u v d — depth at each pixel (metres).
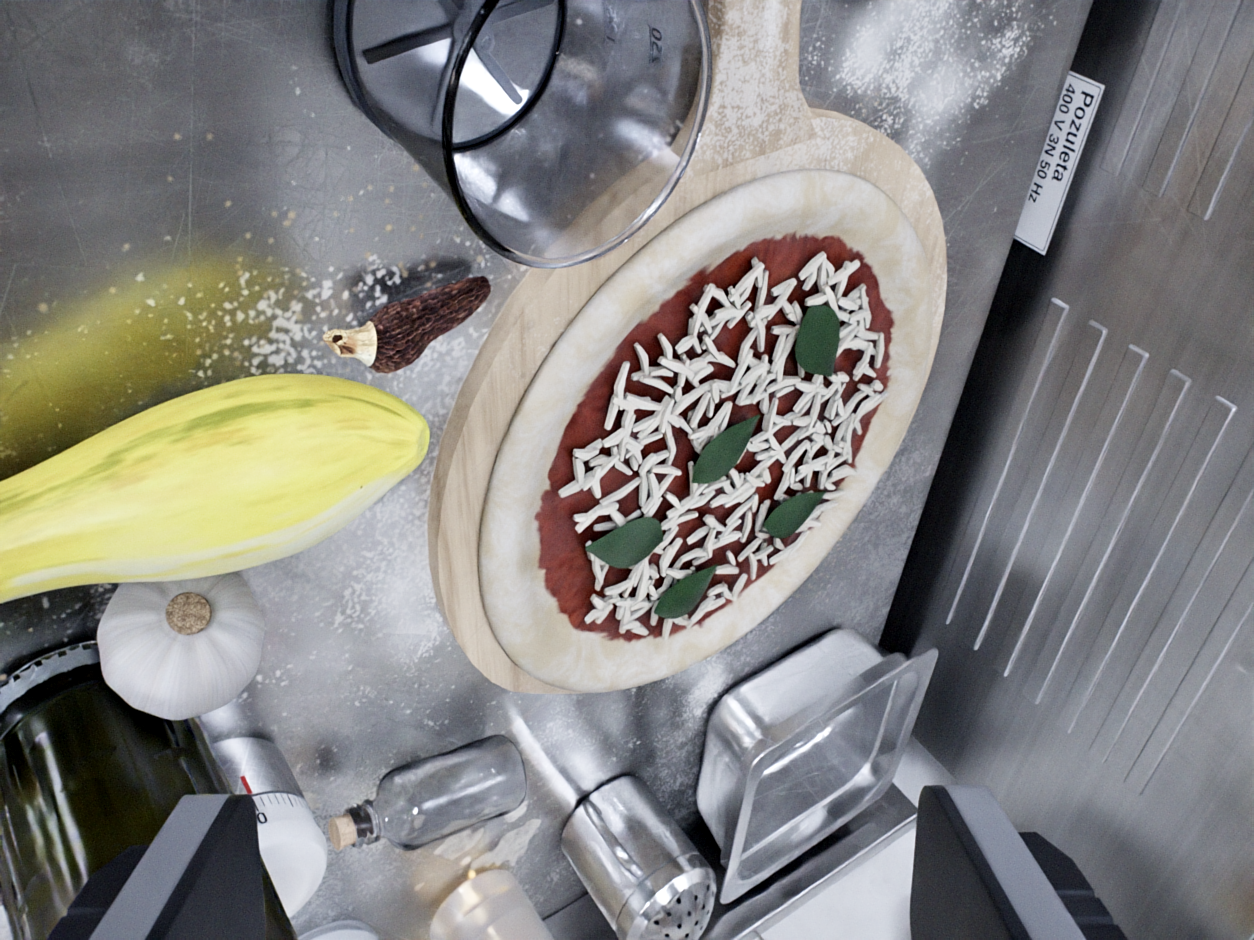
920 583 0.834
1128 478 0.658
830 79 0.483
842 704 0.698
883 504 0.727
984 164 0.589
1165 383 0.623
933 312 0.614
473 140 0.380
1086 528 0.697
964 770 0.848
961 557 0.788
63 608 0.391
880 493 0.716
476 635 0.521
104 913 0.107
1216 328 0.594
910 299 0.573
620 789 0.695
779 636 0.737
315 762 0.518
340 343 0.385
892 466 0.706
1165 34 0.572
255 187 0.351
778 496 0.602
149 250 0.341
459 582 0.493
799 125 0.469
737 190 0.459
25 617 0.383
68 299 0.334
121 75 0.310
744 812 0.693
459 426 0.447
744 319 0.509
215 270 0.358
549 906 0.744
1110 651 0.703
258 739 0.481
